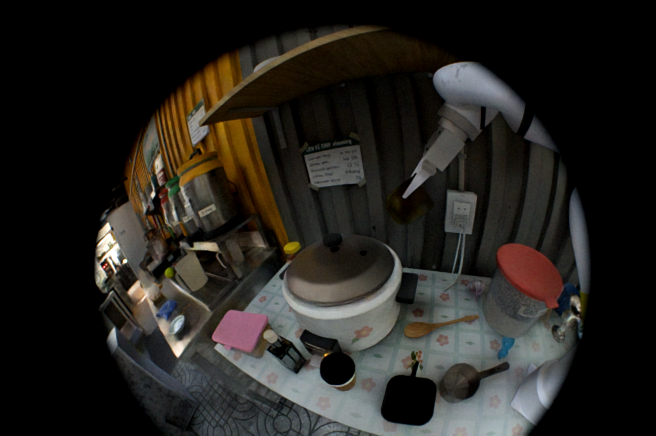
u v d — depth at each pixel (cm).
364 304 30.3
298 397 34.5
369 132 41.4
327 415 30.6
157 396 58.4
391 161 46.6
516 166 29.8
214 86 37.5
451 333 39.9
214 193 51.5
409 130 37.1
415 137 37.8
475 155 34.8
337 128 45.1
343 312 30.1
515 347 30.2
